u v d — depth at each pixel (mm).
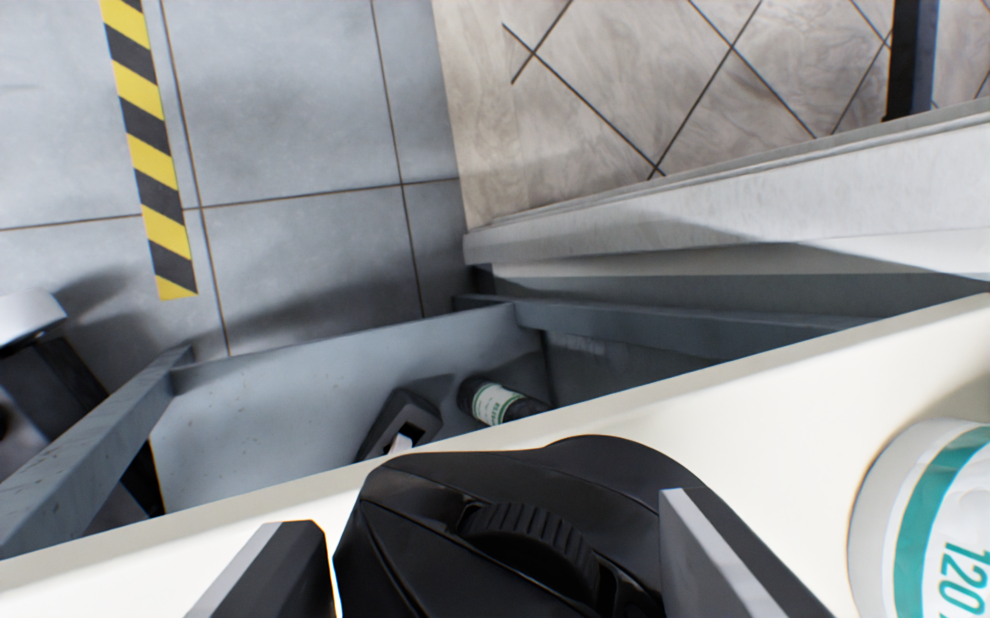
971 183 308
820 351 252
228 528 165
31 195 820
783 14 1305
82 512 306
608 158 1152
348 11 969
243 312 921
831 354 248
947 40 1501
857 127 1394
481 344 779
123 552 159
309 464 703
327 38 958
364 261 987
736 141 1265
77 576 152
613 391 697
